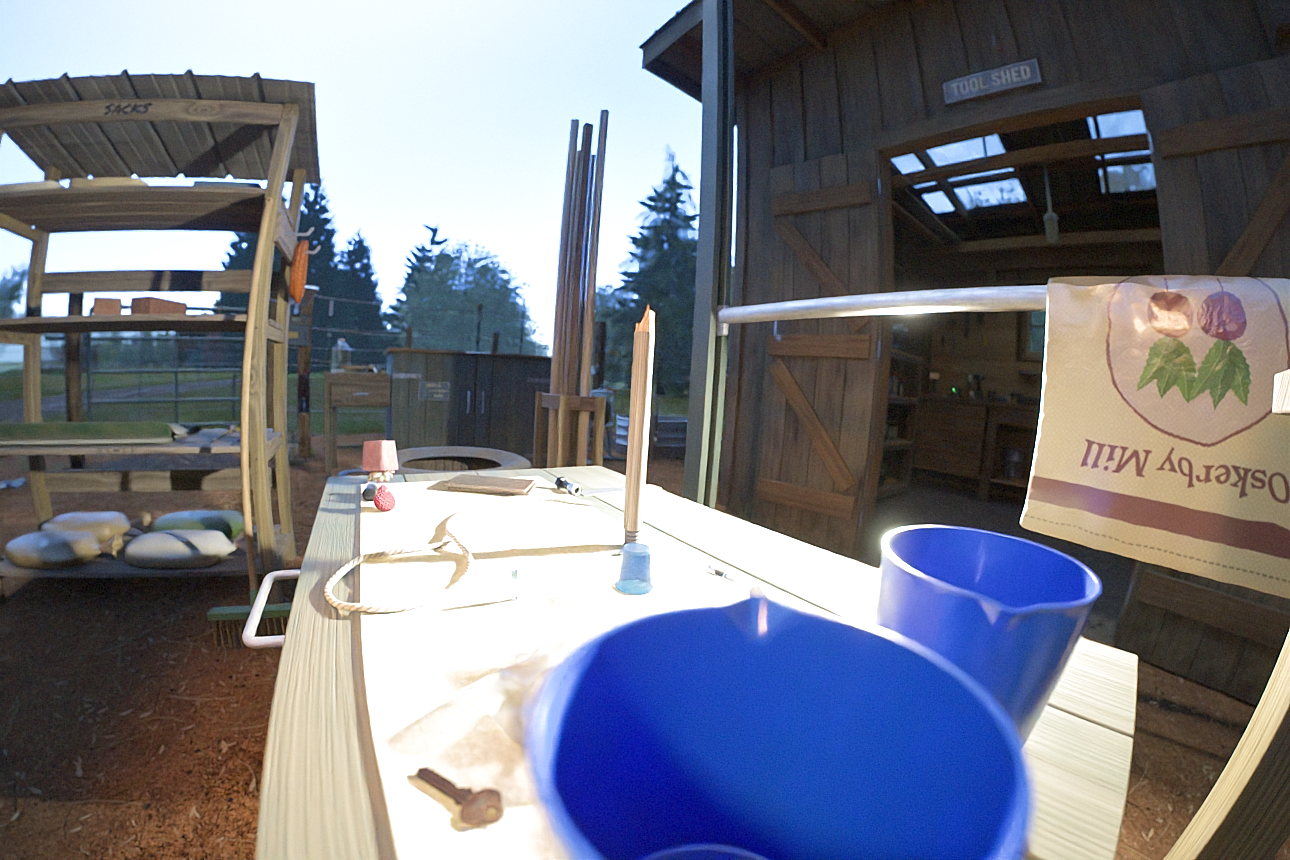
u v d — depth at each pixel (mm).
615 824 137
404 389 2888
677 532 636
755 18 2021
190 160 1133
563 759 108
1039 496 532
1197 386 328
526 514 663
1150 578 904
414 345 23361
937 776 95
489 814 168
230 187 986
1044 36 1033
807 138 2177
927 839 86
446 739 214
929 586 172
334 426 3229
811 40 1932
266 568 1189
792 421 2235
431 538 527
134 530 1199
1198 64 566
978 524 2606
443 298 22742
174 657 811
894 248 3789
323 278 49951
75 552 823
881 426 2008
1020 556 217
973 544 241
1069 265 2879
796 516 2230
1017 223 3211
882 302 769
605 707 131
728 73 1105
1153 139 790
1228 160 567
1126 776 136
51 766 341
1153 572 900
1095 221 2623
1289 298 205
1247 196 541
